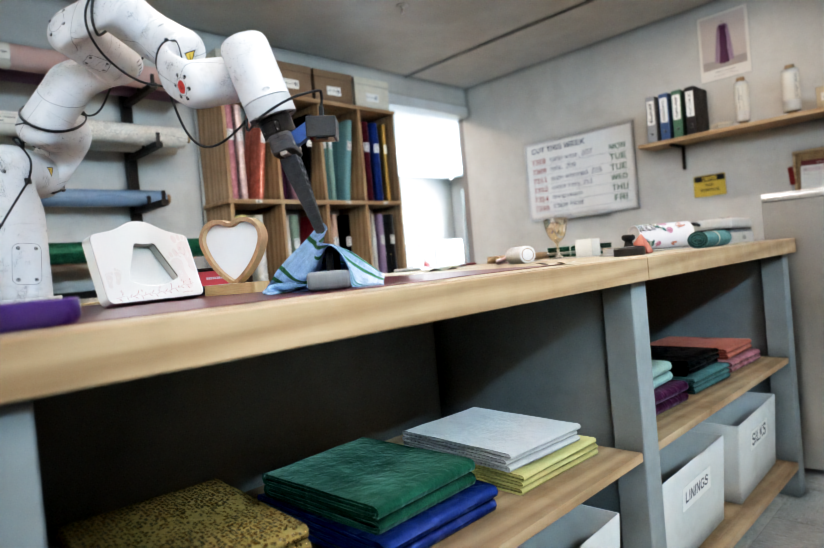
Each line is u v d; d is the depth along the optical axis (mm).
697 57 3959
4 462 473
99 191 3010
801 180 3587
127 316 619
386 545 859
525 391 1491
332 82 3908
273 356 1304
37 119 1152
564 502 1046
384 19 3684
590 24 4071
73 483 1020
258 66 905
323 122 919
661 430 1397
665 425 1432
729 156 3868
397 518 903
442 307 804
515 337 1500
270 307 620
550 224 2263
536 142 4876
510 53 4512
